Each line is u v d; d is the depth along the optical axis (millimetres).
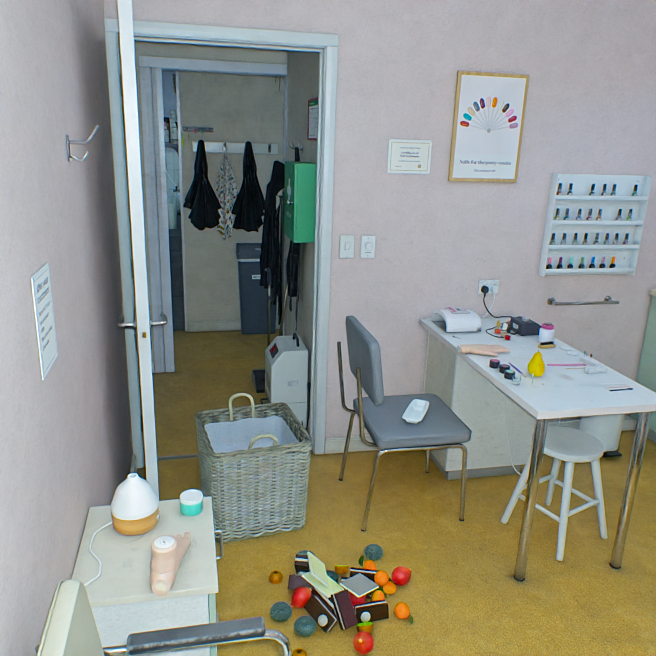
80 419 1744
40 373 1304
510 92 3047
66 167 1664
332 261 3126
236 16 2705
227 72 4043
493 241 3282
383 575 2354
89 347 1938
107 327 2369
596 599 2389
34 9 1361
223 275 5409
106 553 1633
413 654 2104
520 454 3239
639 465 2429
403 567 2422
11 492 1072
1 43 1103
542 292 3436
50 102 1492
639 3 3071
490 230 3259
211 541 1695
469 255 3276
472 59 2977
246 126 5087
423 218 3161
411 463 3357
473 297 3354
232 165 5154
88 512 1809
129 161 1959
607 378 2546
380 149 3011
